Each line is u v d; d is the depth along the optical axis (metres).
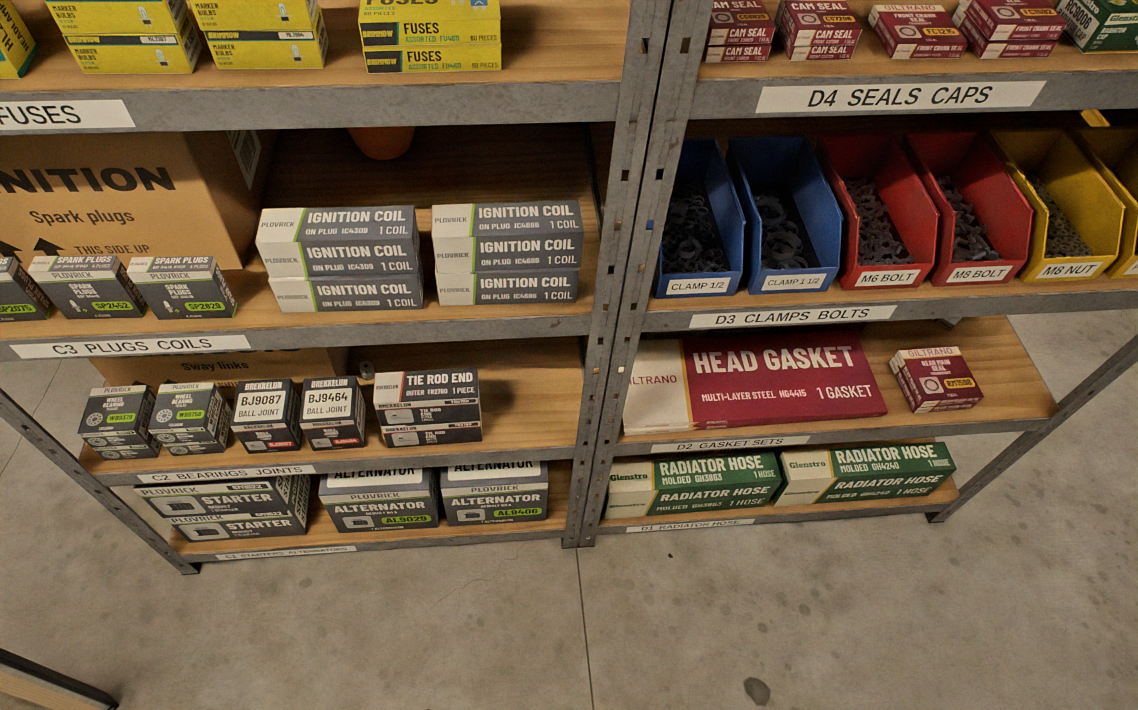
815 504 1.665
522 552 1.686
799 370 1.375
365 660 1.533
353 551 1.605
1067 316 2.179
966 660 1.578
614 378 1.115
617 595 1.634
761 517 1.648
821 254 1.029
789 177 1.127
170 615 1.573
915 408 1.348
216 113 0.683
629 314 0.987
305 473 1.286
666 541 1.714
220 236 0.955
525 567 1.665
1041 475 1.855
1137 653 1.600
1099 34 0.732
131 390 1.211
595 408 1.184
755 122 1.251
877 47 0.744
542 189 1.130
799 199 1.094
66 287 0.897
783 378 1.362
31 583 1.602
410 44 0.669
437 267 0.922
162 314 0.942
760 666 1.555
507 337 1.009
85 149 0.830
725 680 1.536
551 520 1.619
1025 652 1.592
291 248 0.876
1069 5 0.763
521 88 0.689
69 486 1.741
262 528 1.531
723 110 0.730
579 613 1.608
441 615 1.594
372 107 0.692
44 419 1.847
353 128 1.098
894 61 0.729
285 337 0.967
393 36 0.661
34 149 0.826
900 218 1.066
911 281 1.021
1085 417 1.966
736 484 1.539
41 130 0.682
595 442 1.305
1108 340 2.129
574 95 0.701
